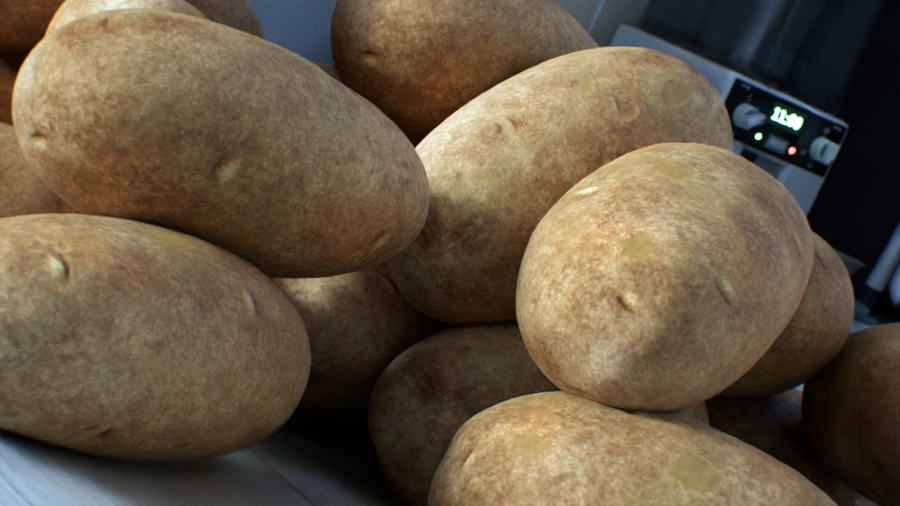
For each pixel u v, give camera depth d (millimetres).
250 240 619
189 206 604
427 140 704
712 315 607
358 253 640
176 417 574
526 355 688
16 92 606
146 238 581
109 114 588
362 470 709
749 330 619
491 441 603
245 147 599
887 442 706
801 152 2326
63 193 609
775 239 639
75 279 552
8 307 542
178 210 605
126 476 588
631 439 601
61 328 546
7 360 543
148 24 598
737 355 620
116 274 559
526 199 687
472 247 683
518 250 687
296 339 607
